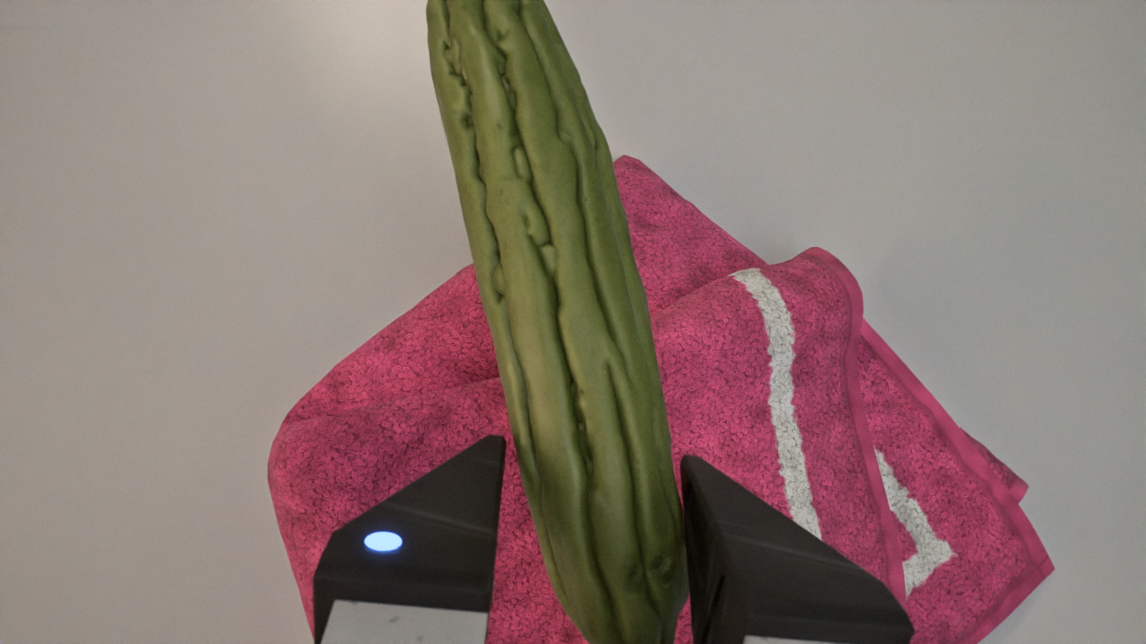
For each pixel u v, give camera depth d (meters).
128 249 0.353
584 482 0.164
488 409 0.273
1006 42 0.382
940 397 0.349
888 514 0.305
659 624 0.163
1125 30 0.385
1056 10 0.386
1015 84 0.378
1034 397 0.350
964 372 0.351
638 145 0.368
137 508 0.332
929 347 0.353
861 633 0.125
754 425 0.290
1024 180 0.369
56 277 0.350
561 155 0.175
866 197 0.366
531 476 0.171
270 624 0.325
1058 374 0.352
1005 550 0.324
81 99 0.366
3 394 0.340
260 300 0.350
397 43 0.375
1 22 0.372
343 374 0.300
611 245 0.174
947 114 0.374
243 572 0.328
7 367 0.342
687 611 0.275
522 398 0.172
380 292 0.352
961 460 0.325
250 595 0.327
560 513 0.164
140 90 0.367
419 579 0.121
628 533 0.161
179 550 0.329
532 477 0.171
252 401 0.342
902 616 0.128
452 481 0.154
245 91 0.368
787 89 0.375
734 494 0.165
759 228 0.362
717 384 0.284
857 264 0.359
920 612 0.310
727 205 0.363
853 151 0.370
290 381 0.344
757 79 0.375
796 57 0.378
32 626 0.322
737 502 0.161
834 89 0.375
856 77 0.377
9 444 0.336
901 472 0.318
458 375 0.300
